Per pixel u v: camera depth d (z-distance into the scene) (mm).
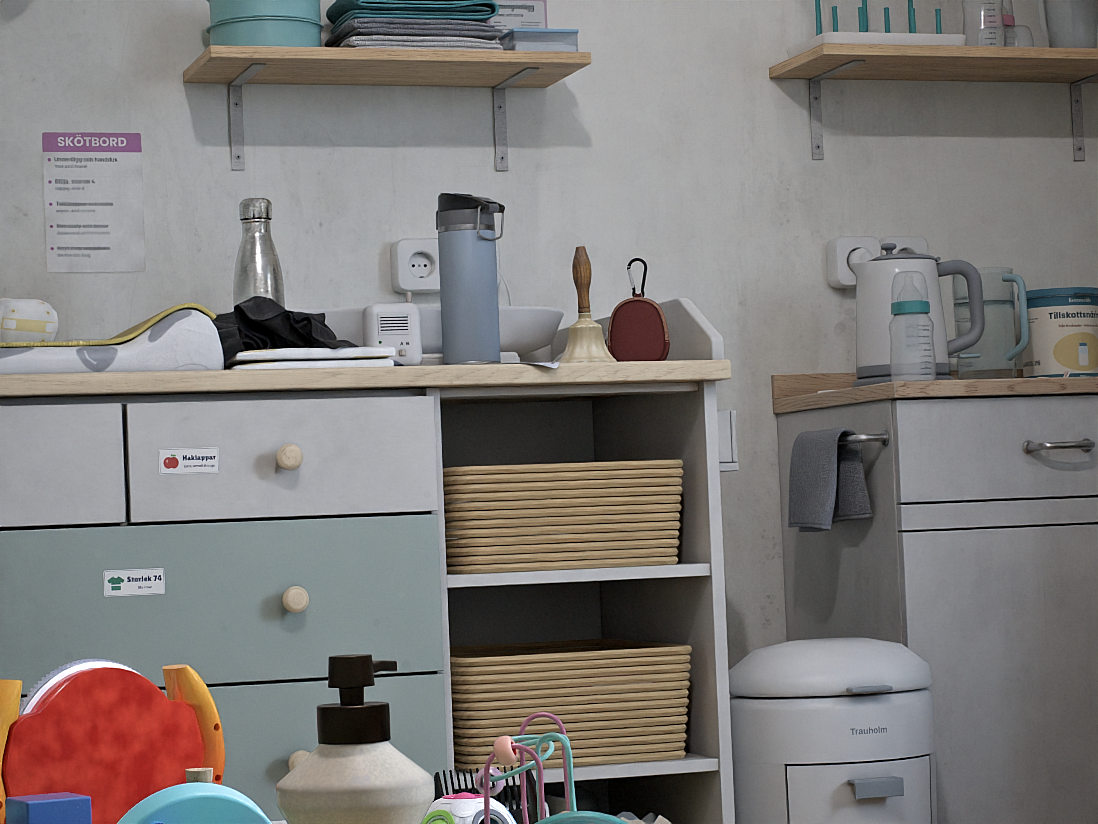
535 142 4245
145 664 3303
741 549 4315
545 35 4086
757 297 4347
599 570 3513
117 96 4043
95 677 1698
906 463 3922
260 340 3493
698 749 3619
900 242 4392
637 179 4294
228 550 3343
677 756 3559
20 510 3267
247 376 3348
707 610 3575
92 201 4021
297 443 3377
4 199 3982
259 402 3365
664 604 3729
